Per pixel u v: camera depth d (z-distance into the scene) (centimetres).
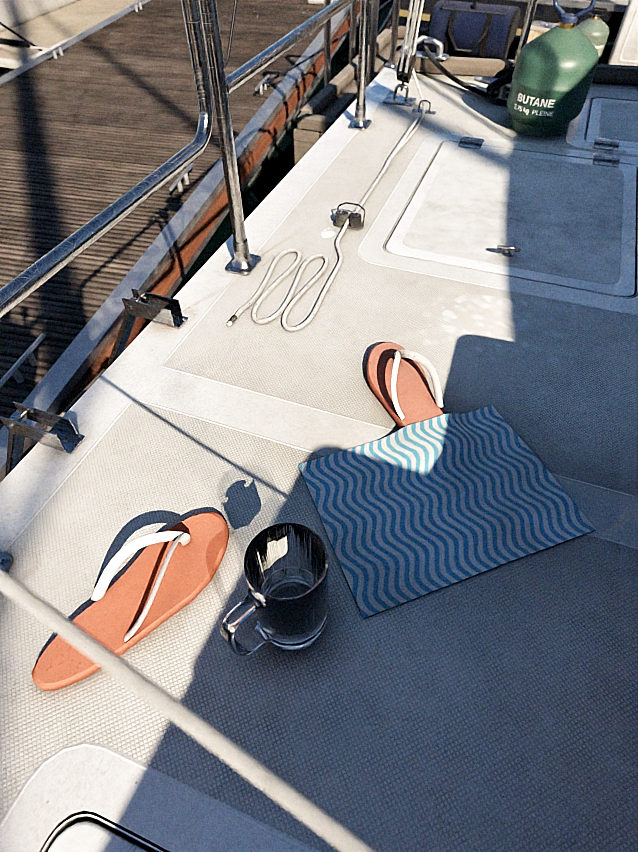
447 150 142.8
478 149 142.9
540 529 68.0
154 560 64.3
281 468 74.9
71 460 76.2
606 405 82.2
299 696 55.8
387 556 65.7
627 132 148.2
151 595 58.2
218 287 103.4
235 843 48.1
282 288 103.0
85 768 51.9
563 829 48.6
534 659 58.0
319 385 85.6
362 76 144.4
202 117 82.5
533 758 52.1
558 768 51.5
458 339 92.6
